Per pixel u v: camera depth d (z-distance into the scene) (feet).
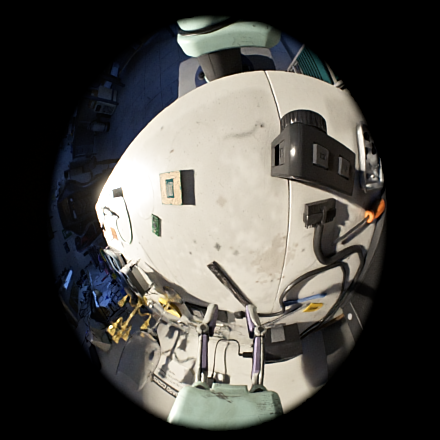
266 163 0.280
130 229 0.583
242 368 0.680
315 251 0.292
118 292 2.007
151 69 1.371
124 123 2.488
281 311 0.477
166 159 0.352
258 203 0.333
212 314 0.293
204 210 0.391
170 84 1.748
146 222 0.508
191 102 0.251
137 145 0.353
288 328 0.555
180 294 0.696
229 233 0.400
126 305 1.572
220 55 0.210
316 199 0.261
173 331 1.272
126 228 0.614
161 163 0.363
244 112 0.236
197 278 0.552
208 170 0.335
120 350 0.632
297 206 0.295
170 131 0.306
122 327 0.649
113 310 1.340
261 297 0.496
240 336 0.827
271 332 0.596
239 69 0.336
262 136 0.252
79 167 3.274
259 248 0.390
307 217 0.262
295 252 0.354
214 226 0.405
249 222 0.364
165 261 0.581
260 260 0.409
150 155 0.360
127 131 2.629
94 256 2.904
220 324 0.743
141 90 1.817
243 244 0.402
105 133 2.845
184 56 1.194
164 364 0.727
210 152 0.311
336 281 0.328
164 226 0.476
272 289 0.456
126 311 1.492
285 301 0.456
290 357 0.343
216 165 0.323
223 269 0.475
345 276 0.272
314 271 0.338
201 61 0.261
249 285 0.478
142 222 0.520
